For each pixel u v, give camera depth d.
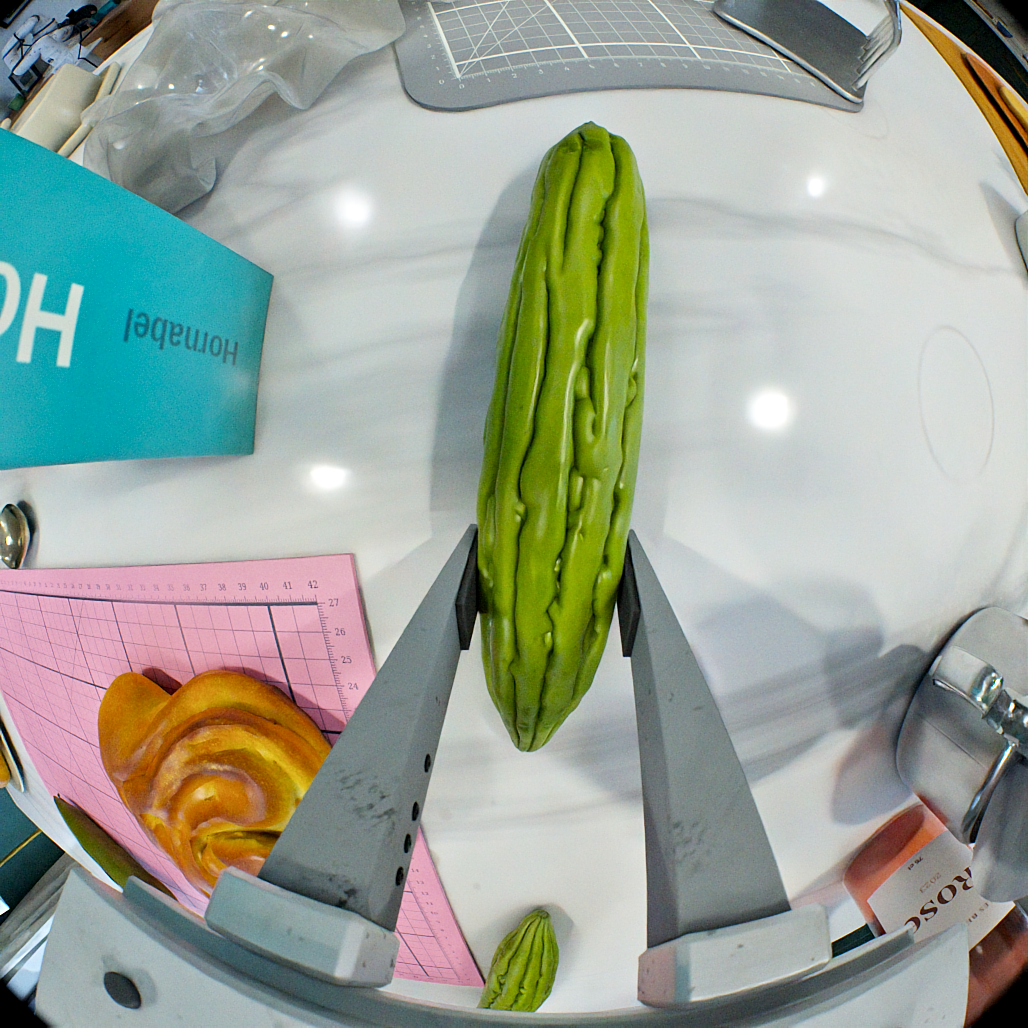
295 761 0.117
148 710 0.122
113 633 0.147
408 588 0.137
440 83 0.115
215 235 0.128
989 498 0.119
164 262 0.076
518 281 0.097
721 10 0.093
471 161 0.121
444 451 0.132
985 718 0.080
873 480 0.124
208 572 0.139
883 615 0.128
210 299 0.099
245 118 0.122
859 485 0.124
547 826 0.144
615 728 0.138
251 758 0.112
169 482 0.139
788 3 0.086
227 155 0.124
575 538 0.094
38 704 0.166
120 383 0.072
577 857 0.146
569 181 0.090
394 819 0.054
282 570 0.136
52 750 0.172
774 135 0.111
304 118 0.121
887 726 0.132
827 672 0.132
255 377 0.130
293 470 0.135
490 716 0.140
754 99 0.109
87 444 0.064
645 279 0.099
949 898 0.057
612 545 0.100
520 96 0.114
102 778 0.165
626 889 0.147
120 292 0.065
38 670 0.161
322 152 0.123
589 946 0.155
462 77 0.114
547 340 0.094
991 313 0.108
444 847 0.149
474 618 0.110
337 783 0.056
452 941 0.155
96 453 0.067
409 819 0.060
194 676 0.132
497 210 0.123
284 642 0.139
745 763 0.137
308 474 0.135
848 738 0.134
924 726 0.113
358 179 0.124
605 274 0.090
